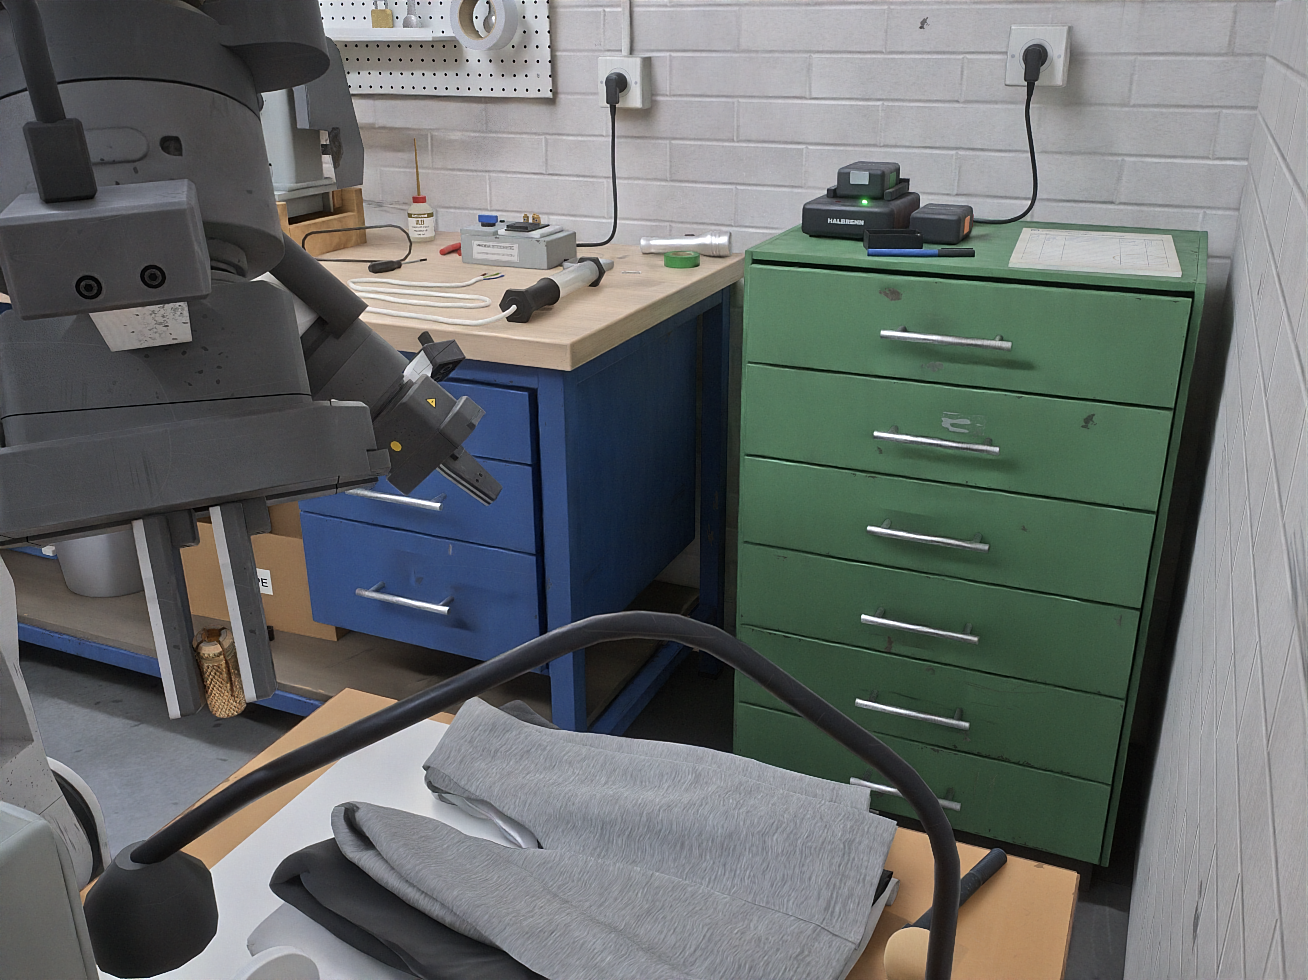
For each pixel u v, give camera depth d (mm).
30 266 260
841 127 2024
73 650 2240
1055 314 1505
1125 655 1621
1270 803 562
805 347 1656
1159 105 1820
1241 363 1239
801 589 1791
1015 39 1801
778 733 1898
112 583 2340
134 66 335
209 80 351
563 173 2264
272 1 365
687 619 389
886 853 703
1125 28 1803
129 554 2331
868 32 1954
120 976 397
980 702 1734
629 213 2237
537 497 1700
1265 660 664
